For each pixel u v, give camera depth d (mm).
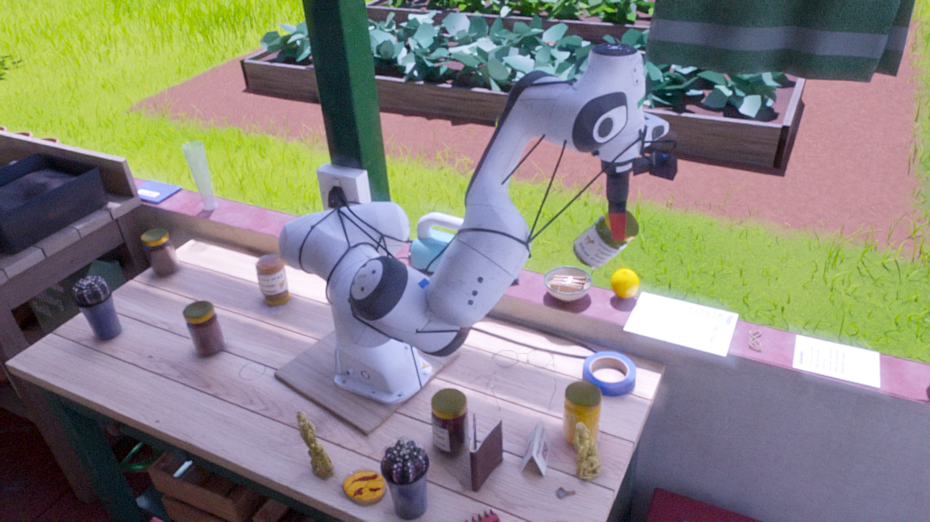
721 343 1449
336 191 1642
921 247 3166
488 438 1235
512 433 1372
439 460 1327
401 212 1361
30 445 2489
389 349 1452
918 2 5701
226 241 2049
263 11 7370
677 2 1159
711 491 1659
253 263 1946
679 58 1199
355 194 1642
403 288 1030
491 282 1000
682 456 1643
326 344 1615
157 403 1505
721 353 1423
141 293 1857
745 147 3993
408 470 1140
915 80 4747
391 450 1165
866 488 1448
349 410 1435
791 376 1391
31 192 1970
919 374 1347
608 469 1286
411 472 1143
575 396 1283
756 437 1511
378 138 1677
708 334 1474
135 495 2276
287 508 1981
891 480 1410
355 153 1634
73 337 1716
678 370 1515
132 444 2461
